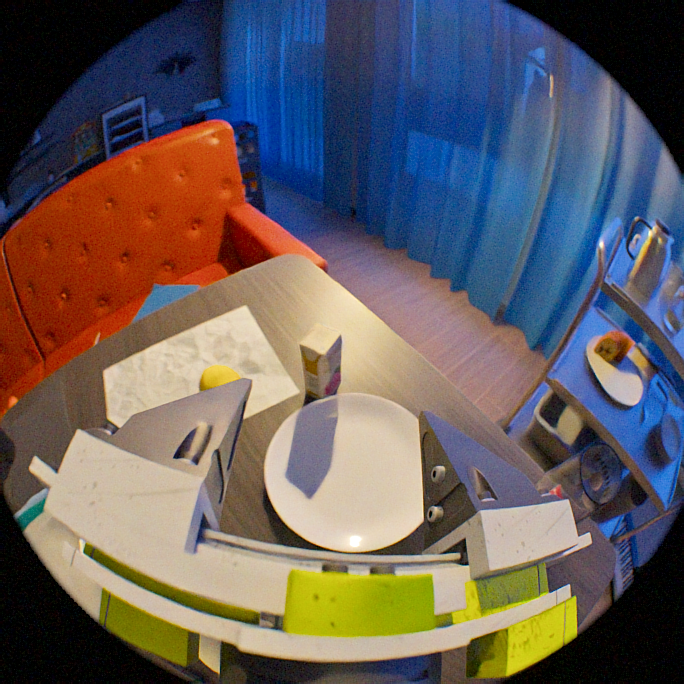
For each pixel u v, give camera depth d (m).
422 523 0.315
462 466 0.099
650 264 0.433
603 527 0.669
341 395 0.412
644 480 0.480
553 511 0.076
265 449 0.377
